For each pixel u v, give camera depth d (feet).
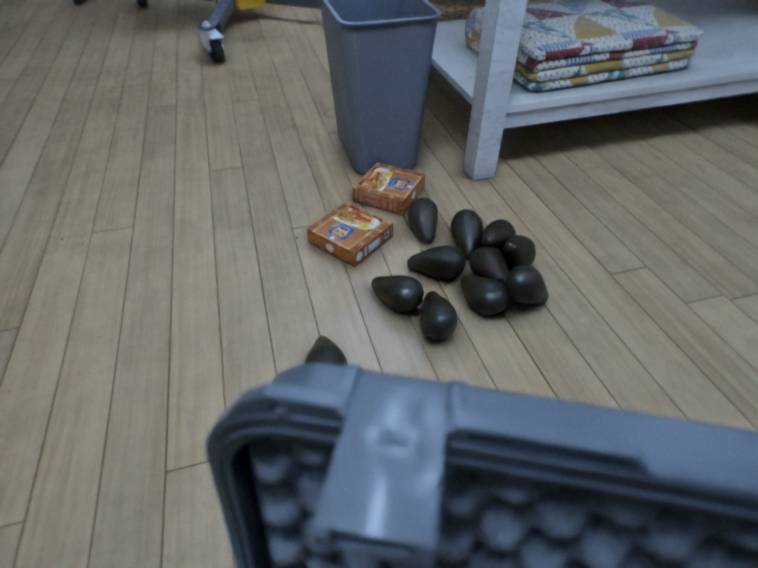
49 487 2.233
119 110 5.026
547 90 3.944
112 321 2.950
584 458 0.695
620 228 3.615
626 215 3.732
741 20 5.159
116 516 2.139
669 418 0.846
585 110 3.986
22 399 2.563
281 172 4.181
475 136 3.886
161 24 7.025
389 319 2.962
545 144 4.535
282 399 0.736
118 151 4.425
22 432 2.429
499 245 3.210
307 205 3.829
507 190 3.983
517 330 2.900
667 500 0.699
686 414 2.501
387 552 0.593
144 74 5.711
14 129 4.706
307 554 1.097
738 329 2.911
